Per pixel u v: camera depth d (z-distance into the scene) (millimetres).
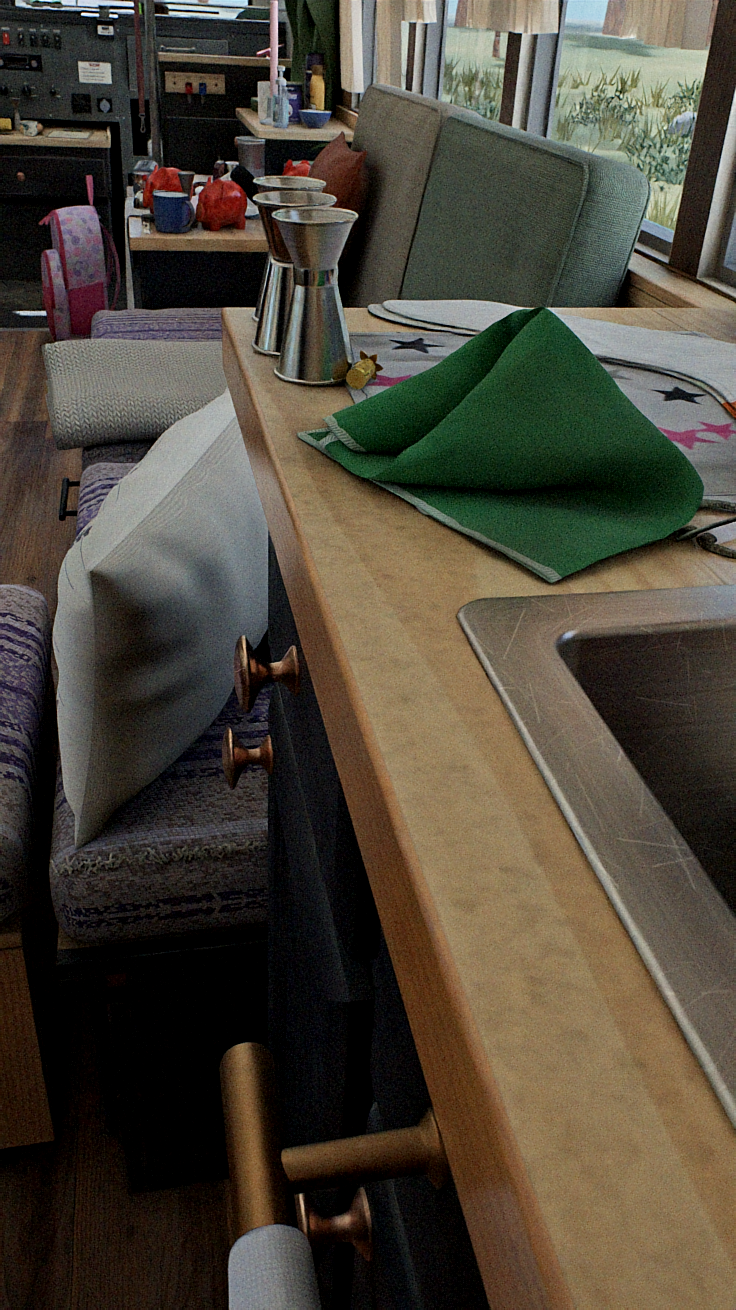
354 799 291
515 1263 171
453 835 239
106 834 905
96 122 4719
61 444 1643
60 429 1628
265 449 451
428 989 218
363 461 417
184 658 865
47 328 3882
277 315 546
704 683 339
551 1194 167
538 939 213
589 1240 161
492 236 1438
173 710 883
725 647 333
